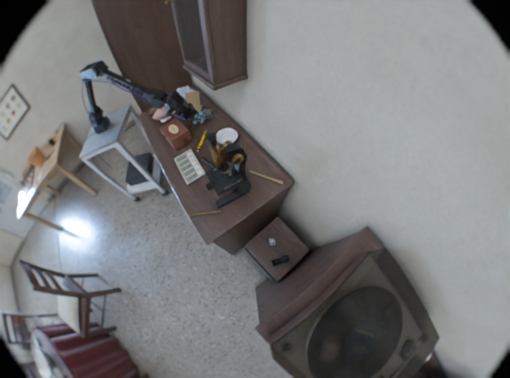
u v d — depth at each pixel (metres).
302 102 0.439
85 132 1.407
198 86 1.000
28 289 0.794
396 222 0.387
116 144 0.802
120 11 0.303
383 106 0.256
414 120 0.215
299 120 0.500
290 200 0.926
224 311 1.198
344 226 0.630
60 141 0.943
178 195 0.700
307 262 0.792
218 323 1.155
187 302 1.205
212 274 1.310
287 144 0.639
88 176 1.611
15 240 0.858
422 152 0.234
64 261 1.162
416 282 0.390
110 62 1.038
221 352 1.052
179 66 0.852
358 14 0.152
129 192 1.331
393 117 0.252
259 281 1.305
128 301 1.141
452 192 0.203
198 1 0.230
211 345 1.072
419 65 0.141
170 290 1.230
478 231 0.157
